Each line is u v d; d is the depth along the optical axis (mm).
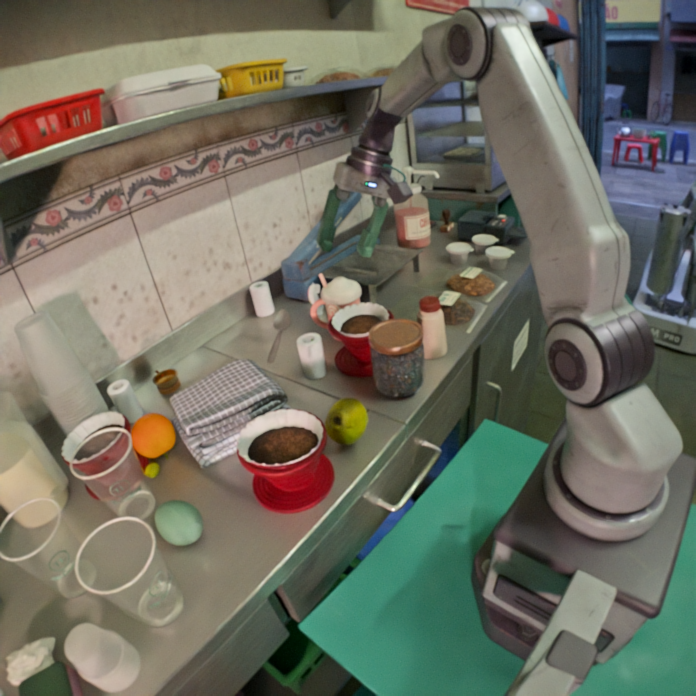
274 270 1110
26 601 487
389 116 542
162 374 876
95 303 778
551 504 367
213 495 614
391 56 1253
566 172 287
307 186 1134
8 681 391
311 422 590
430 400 725
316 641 501
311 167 1126
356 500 615
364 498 633
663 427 296
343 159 1216
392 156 1401
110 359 833
